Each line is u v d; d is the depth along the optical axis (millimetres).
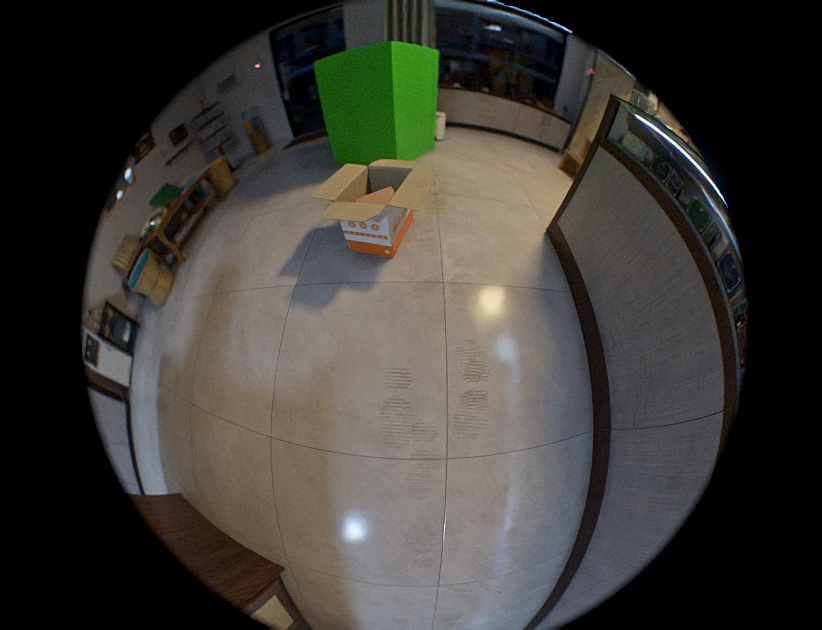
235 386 595
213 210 1159
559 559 294
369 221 632
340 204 564
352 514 453
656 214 228
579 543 295
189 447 451
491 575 320
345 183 613
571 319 701
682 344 198
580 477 462
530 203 987
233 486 431
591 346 618
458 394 607
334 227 879
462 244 828
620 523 183
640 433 300
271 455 512
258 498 432
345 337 675
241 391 590
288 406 583
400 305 719
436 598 273
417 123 905
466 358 649
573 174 1326
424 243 827
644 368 345
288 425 559
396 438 558
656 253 274
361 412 586
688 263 153
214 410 547
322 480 495
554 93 953
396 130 814
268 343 664
